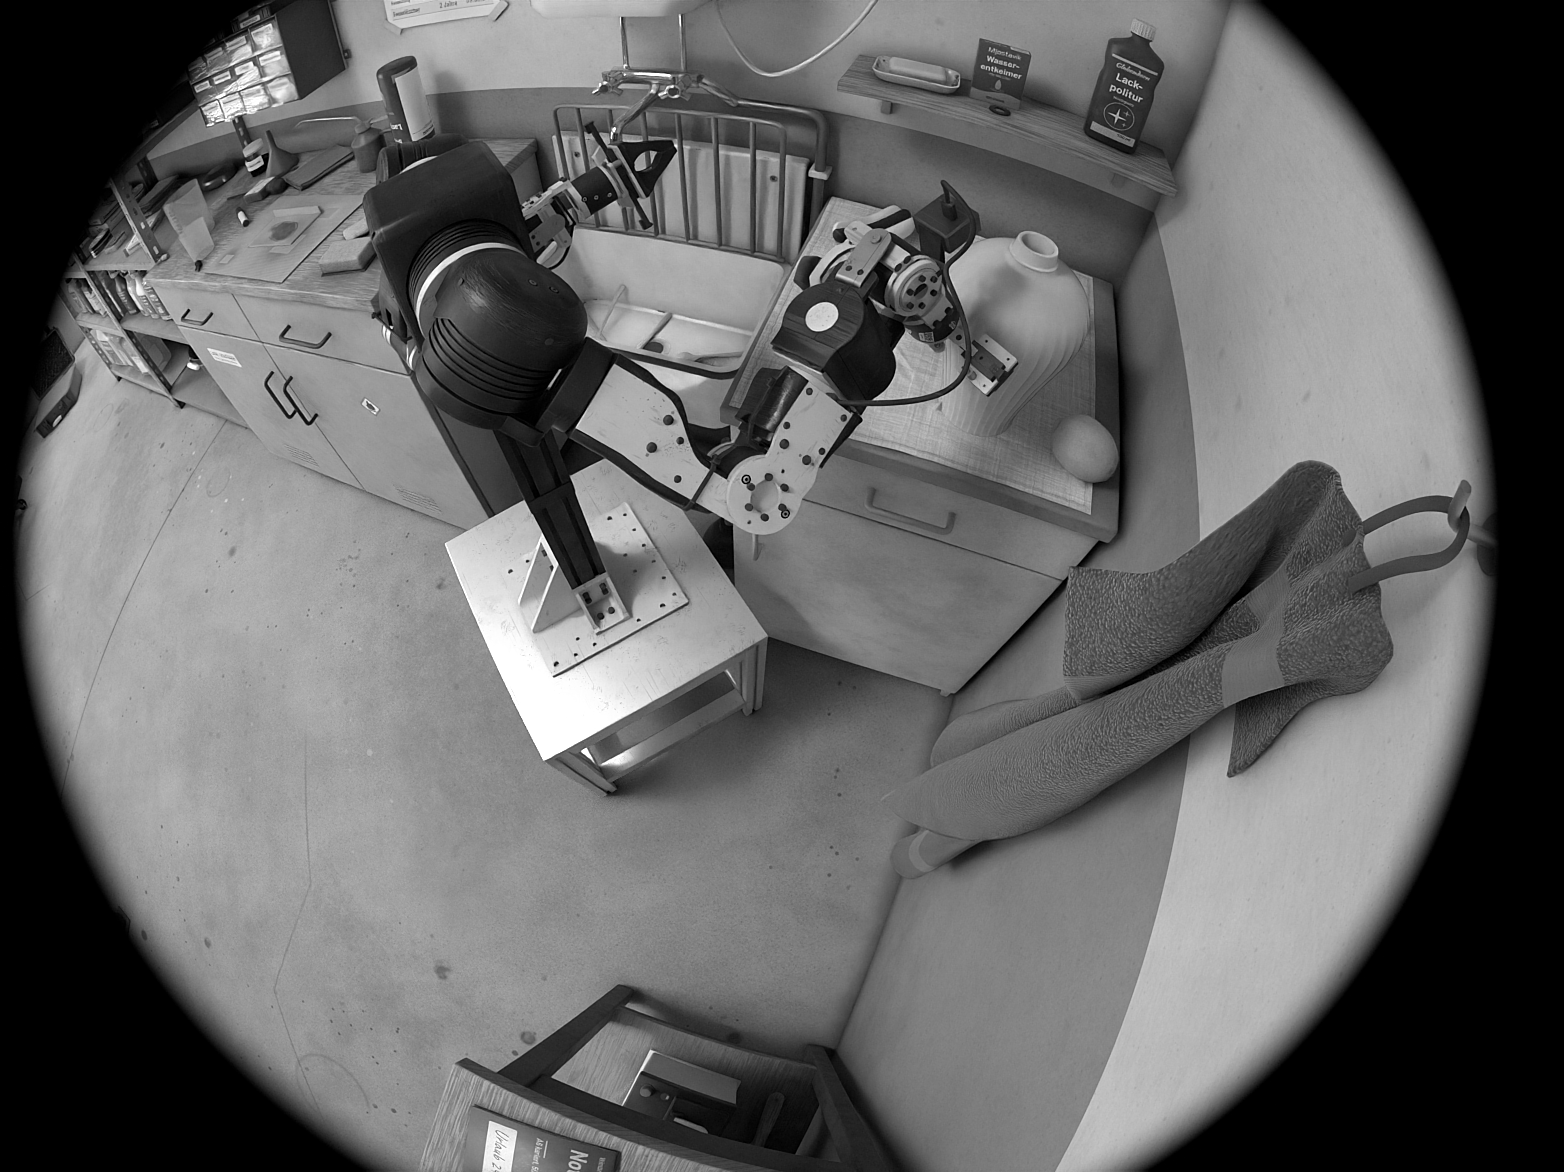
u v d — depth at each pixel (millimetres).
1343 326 327
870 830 1363
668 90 823
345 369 1091
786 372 493
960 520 875
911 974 921
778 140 977
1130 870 459
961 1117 478
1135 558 699
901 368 847
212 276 948
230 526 1690
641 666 1049
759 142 991
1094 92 646
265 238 979
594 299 1366
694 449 478
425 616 1576
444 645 1542
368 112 1072
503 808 1363
